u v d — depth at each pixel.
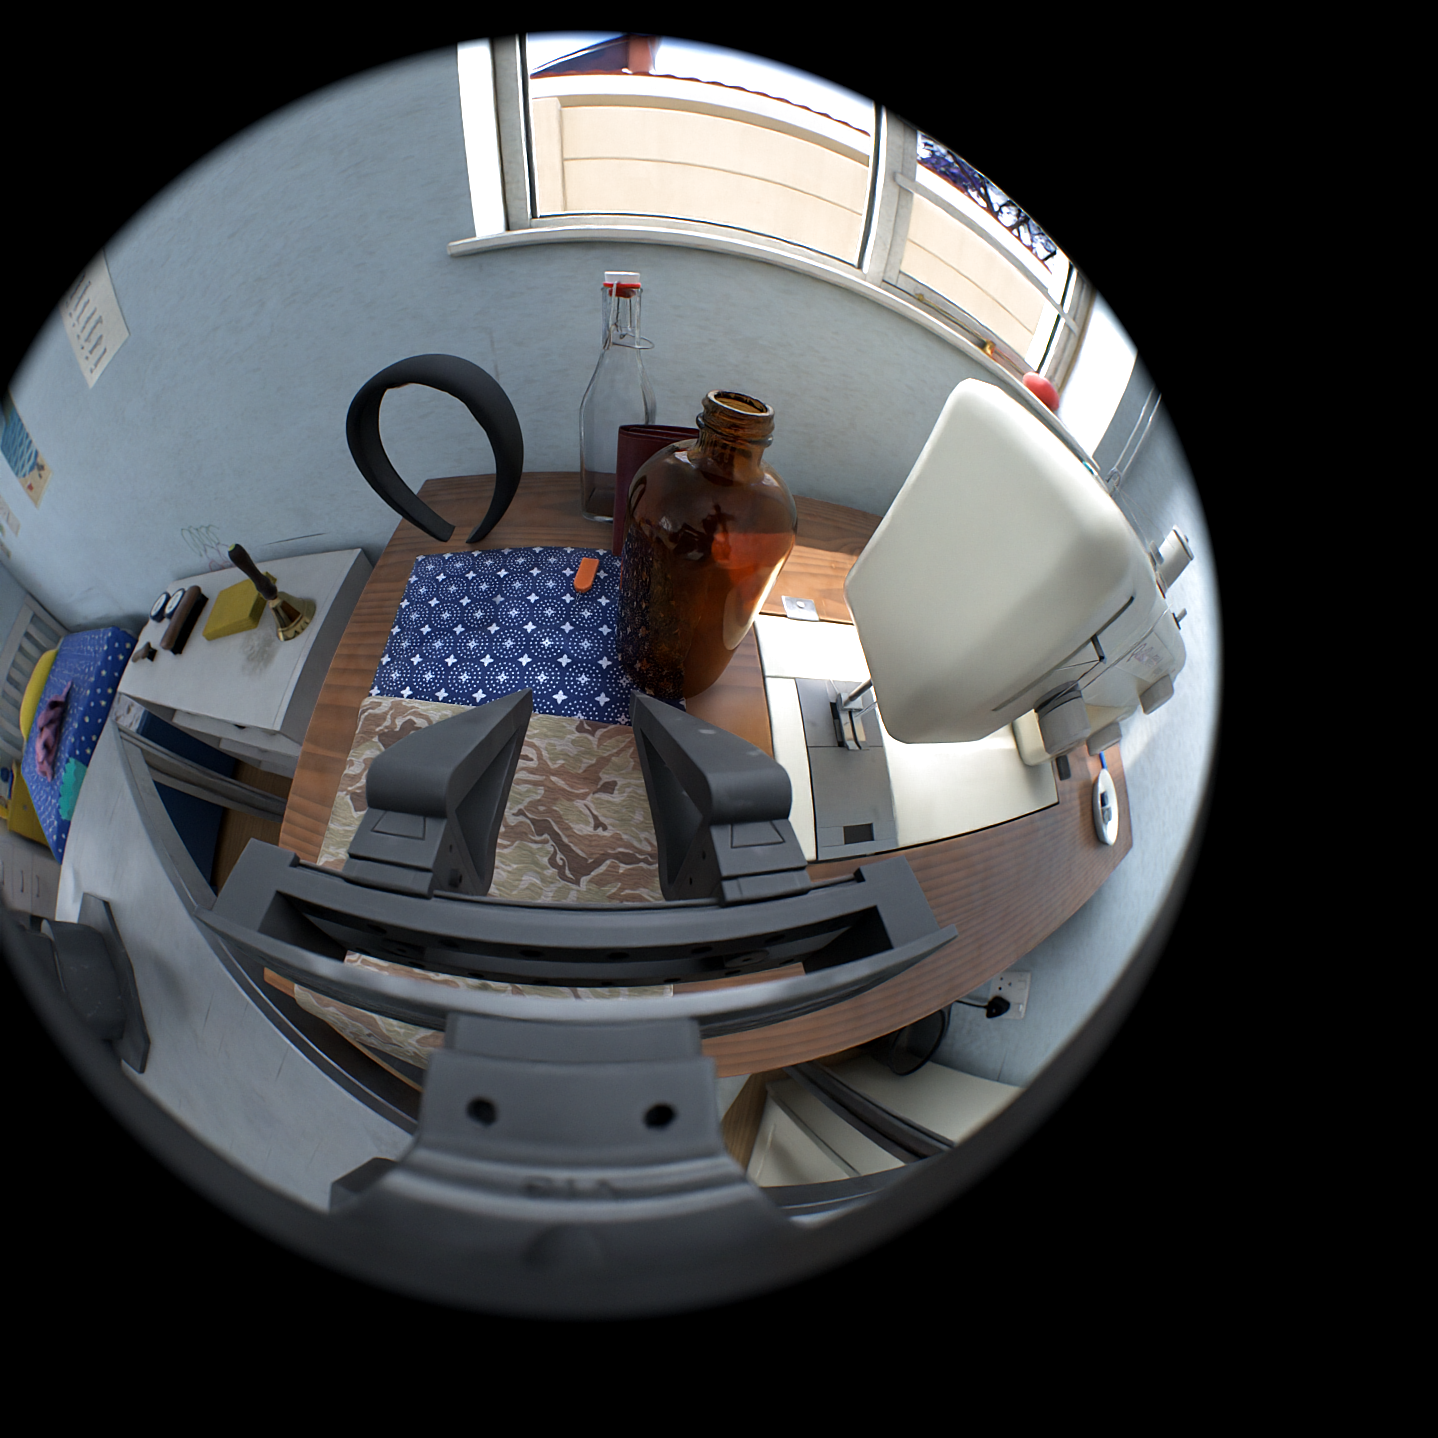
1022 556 0.055
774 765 0.075
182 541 0.483
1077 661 0.051
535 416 0.358
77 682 0.554
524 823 0.191
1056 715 0.064
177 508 0.405
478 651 0.255
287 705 0.396
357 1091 0.110
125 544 0.443
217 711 0.394
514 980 0.068
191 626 0.475
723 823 0.070
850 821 0.190
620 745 0.206
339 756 0.221
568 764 0.203
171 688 0.417
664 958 0.056
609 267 0.205
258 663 0.430
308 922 0.058
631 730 0.211
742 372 0.283
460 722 0.100
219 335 0.179
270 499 0.437
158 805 0.221
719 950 0.055
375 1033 0.123
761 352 0.258
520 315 0.252
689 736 0.094
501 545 0.308
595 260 0.199
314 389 0.295
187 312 0.124
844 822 0.191
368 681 0.248
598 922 0.055
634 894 0.171
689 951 0.055
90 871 0.130
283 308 0.188
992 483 0.060
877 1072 0.394
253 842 0.058
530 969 0.066
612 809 0.193
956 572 0.085
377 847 0.063
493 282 0.218
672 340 0.266
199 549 0.513
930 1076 0.266
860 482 0.362
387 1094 0.122
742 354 0.265
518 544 0.307
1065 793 0.160
